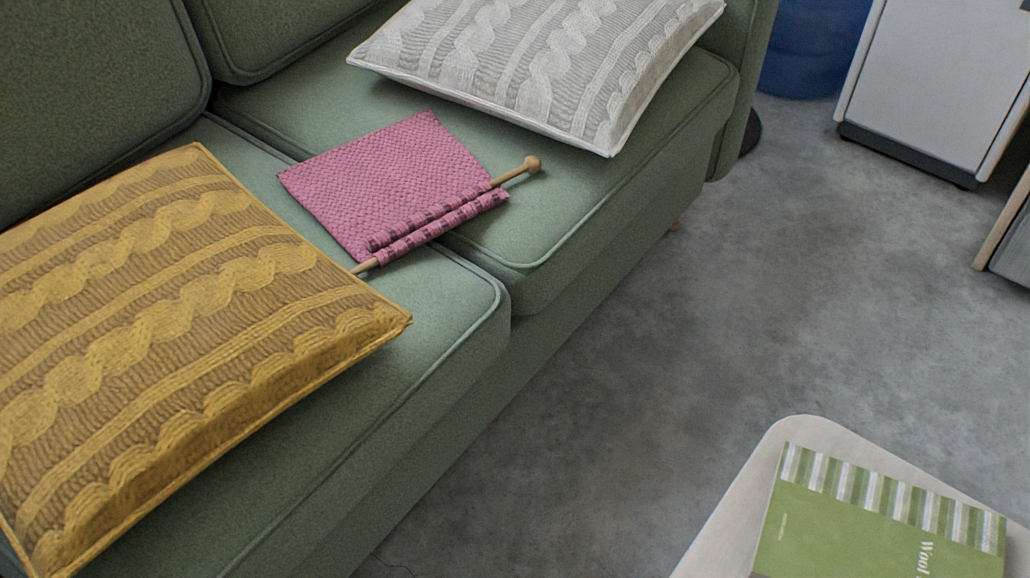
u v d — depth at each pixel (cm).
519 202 107.9
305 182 106.8
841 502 81.4
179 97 109.7
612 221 113.4
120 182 92.7
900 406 141.9
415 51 113.0
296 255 87.7
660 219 139.7
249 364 79.2
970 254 164.4
